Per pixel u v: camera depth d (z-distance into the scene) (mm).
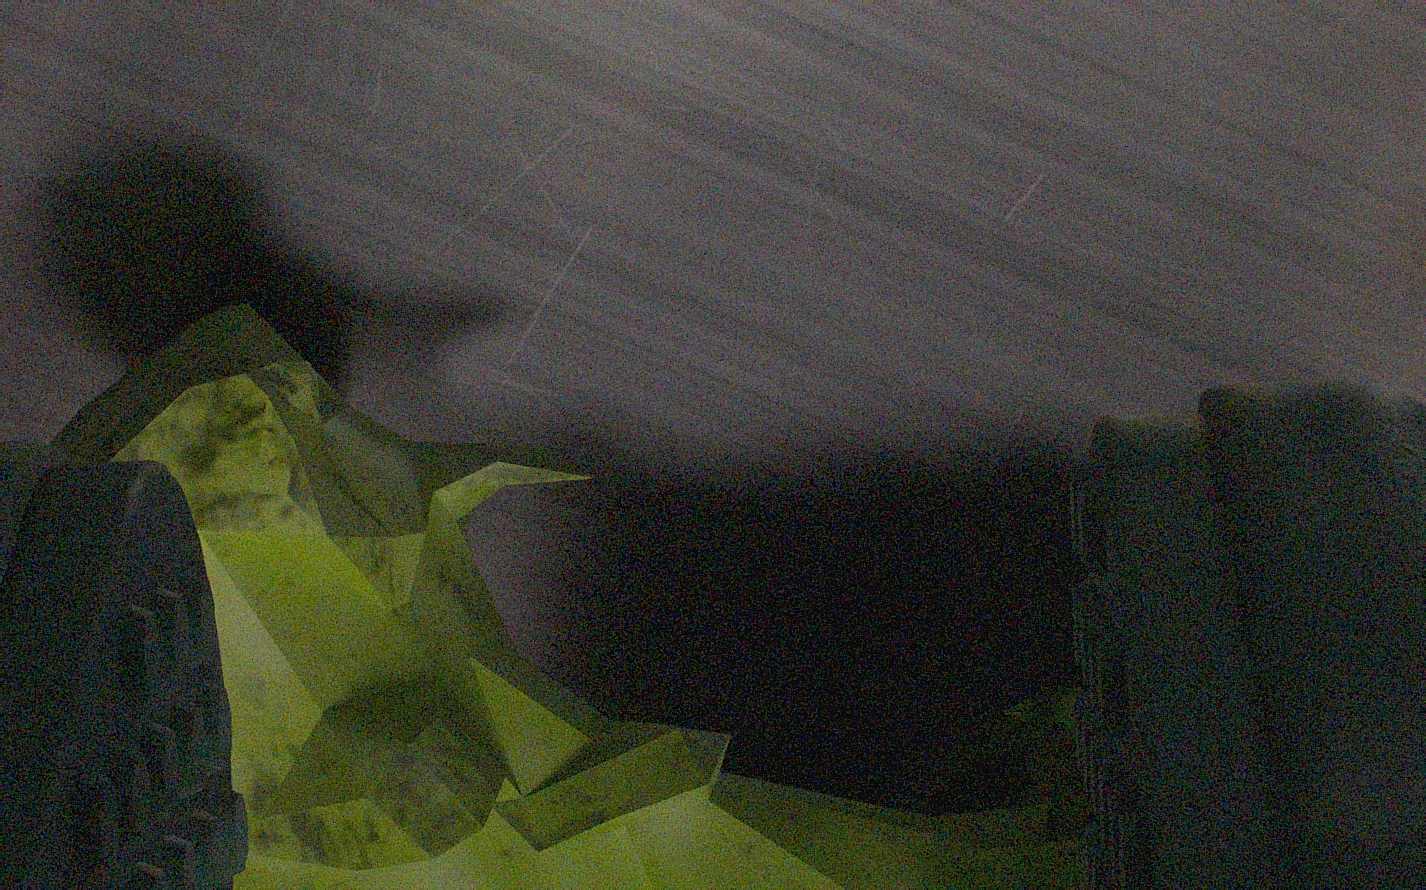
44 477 118
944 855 384
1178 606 107
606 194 404
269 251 412
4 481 116
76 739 106
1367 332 412
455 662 385
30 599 111
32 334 422
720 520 436
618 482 433
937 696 454
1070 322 413
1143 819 100
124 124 400
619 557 441
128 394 385
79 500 116
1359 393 117
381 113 398
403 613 381
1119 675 107
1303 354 414
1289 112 392
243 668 372
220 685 128
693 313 415
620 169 401
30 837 101
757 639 449
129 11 390
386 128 399
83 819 105
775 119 396
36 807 102
